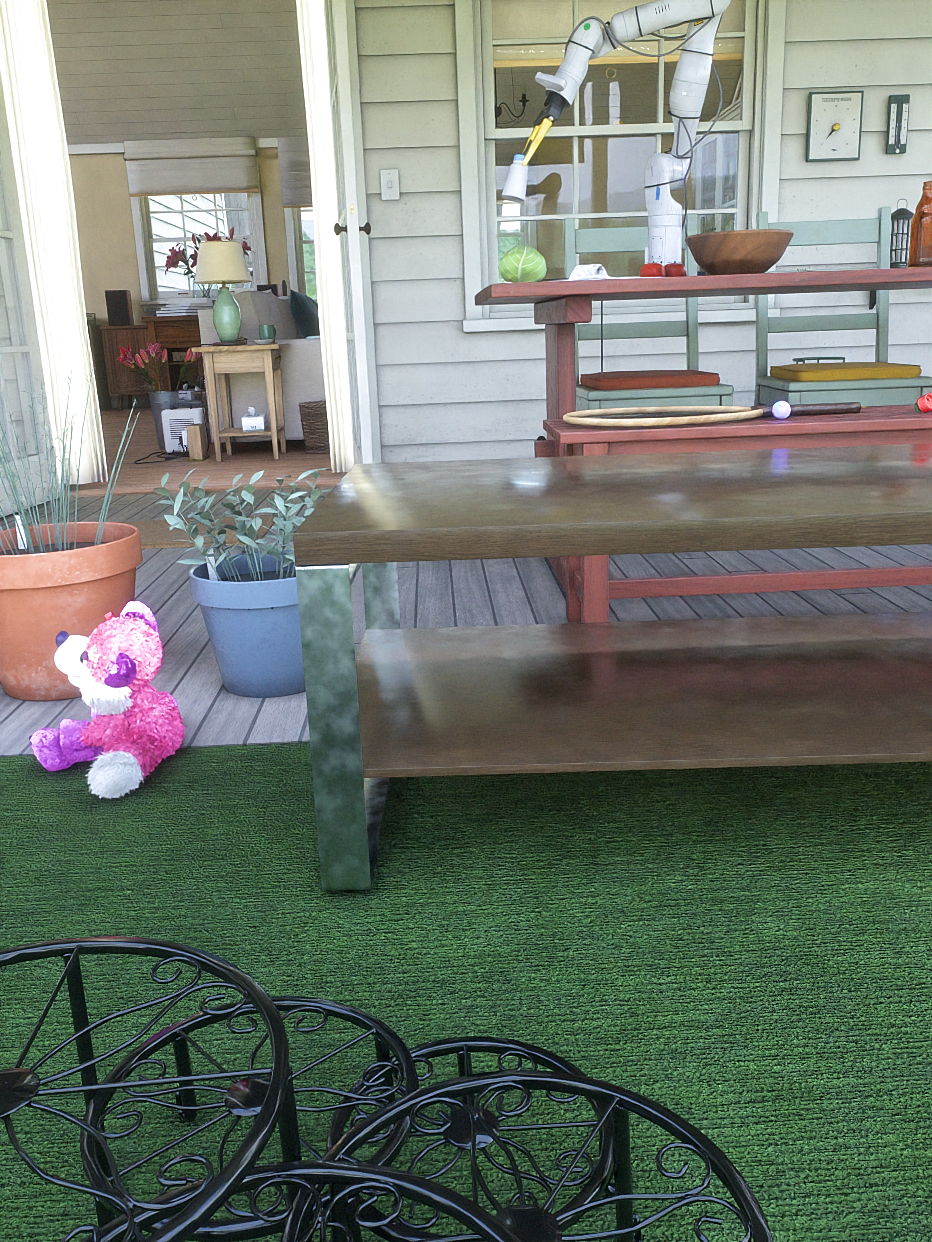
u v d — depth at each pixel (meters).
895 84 4.284
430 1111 0.919
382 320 4.461
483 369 4.542
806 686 1.443
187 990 0.724
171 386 10.055
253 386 6.016
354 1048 1.003
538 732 1.317
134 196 9.978
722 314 4.454
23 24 4.309
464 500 1.321
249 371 5.584
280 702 1.944
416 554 1.153
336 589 1.165
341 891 1.286
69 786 1.620
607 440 2.025
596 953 1.139
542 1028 1.021
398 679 1.537
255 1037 1.025
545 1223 0.617
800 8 4.208
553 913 1.220
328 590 1.165
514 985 1.090
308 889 1.293
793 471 1.457
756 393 3.479
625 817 1.449
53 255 4.540
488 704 1.421
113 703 1.630
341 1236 0.696
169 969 1.140
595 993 1.072
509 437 4.611
